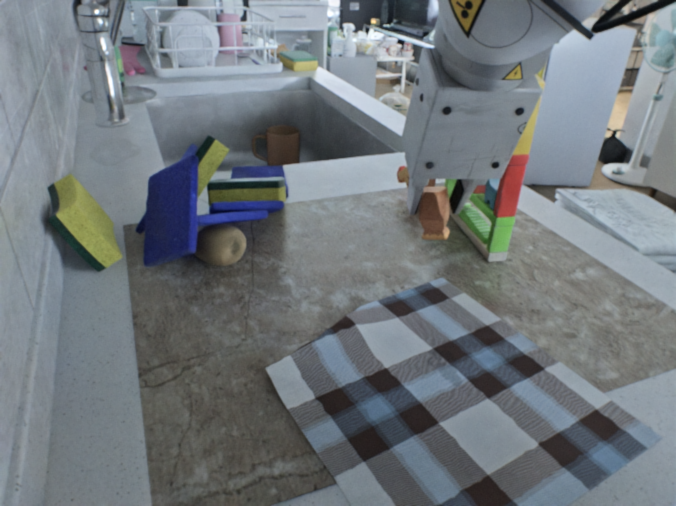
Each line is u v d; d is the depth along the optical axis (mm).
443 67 356
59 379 377
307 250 549
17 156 408
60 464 317
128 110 973
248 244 555
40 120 548
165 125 1206
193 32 1223
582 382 392
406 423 352
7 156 375
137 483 308
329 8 5832
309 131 1322
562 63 2636
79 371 385
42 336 359
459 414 360
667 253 2002
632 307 481
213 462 321
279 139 1210
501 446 339
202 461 321
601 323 458
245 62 1378
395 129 931
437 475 318
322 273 511
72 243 470
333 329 418
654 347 432
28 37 562
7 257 329
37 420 309
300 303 467
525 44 259
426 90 366
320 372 390
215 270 509
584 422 359
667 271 541
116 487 305
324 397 369
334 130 1182
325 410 359
